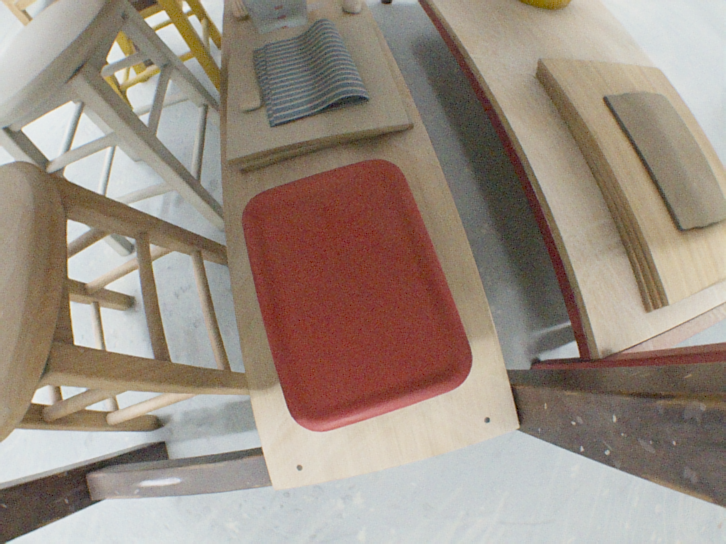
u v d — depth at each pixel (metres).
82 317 0.628
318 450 0.349
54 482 0.287
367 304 0.284
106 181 0.557
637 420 0.165
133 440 0.579
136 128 0.366
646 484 0.570
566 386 0.257
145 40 0.373
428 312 0.283
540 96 0.491
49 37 0.230
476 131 0.731
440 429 0.356
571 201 0.448
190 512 0.554
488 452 0.591
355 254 0.292
